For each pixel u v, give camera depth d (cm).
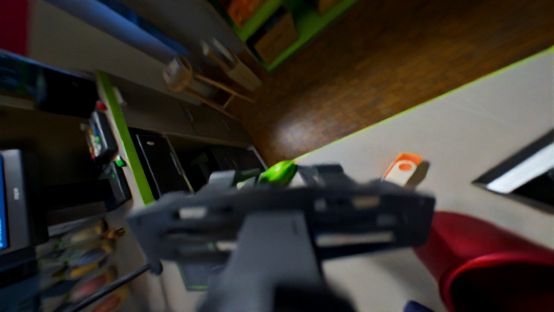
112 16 102.6
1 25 70.7
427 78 82.2
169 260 7.2
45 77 48.3
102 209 55.9
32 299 421.3
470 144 12.8
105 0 309.0
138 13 105.9
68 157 57.9
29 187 35.7
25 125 54.7
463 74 75.8
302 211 6.2
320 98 109.8
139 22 241.7
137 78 118.1
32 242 31.5
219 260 7.2
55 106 54.3
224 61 106.1
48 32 78.1
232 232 6.9
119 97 57.5
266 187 5.9
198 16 106.6
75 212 50.6
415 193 5.9
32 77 248.9
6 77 338.8
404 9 85.8
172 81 89.1
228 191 6.0
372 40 93.5
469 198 12.9
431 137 13.9
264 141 134.4
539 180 9.6
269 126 131.4
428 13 81.1
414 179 14.6
